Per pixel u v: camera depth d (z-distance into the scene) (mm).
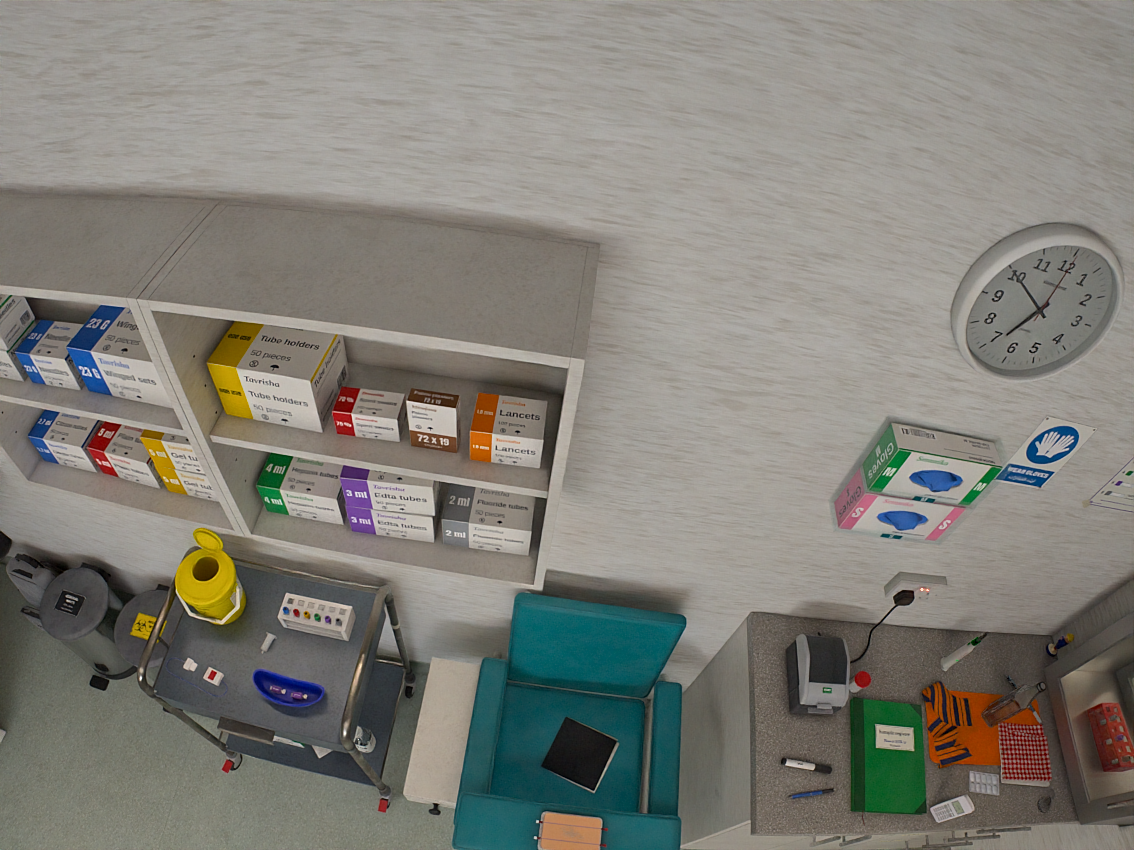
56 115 794
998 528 1352
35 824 1766
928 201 801
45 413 1197
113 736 2026
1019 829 1456
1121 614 1500
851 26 645
